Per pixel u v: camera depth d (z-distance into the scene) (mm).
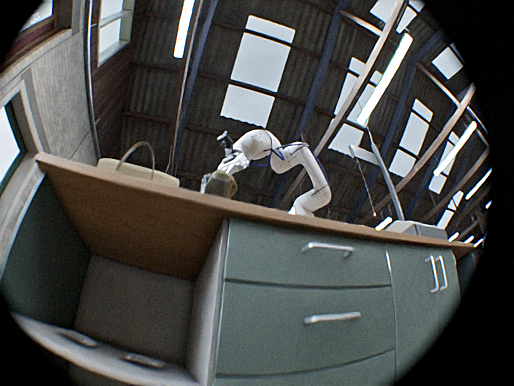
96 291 805
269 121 5356
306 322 405
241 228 523
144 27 4193
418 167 4029
